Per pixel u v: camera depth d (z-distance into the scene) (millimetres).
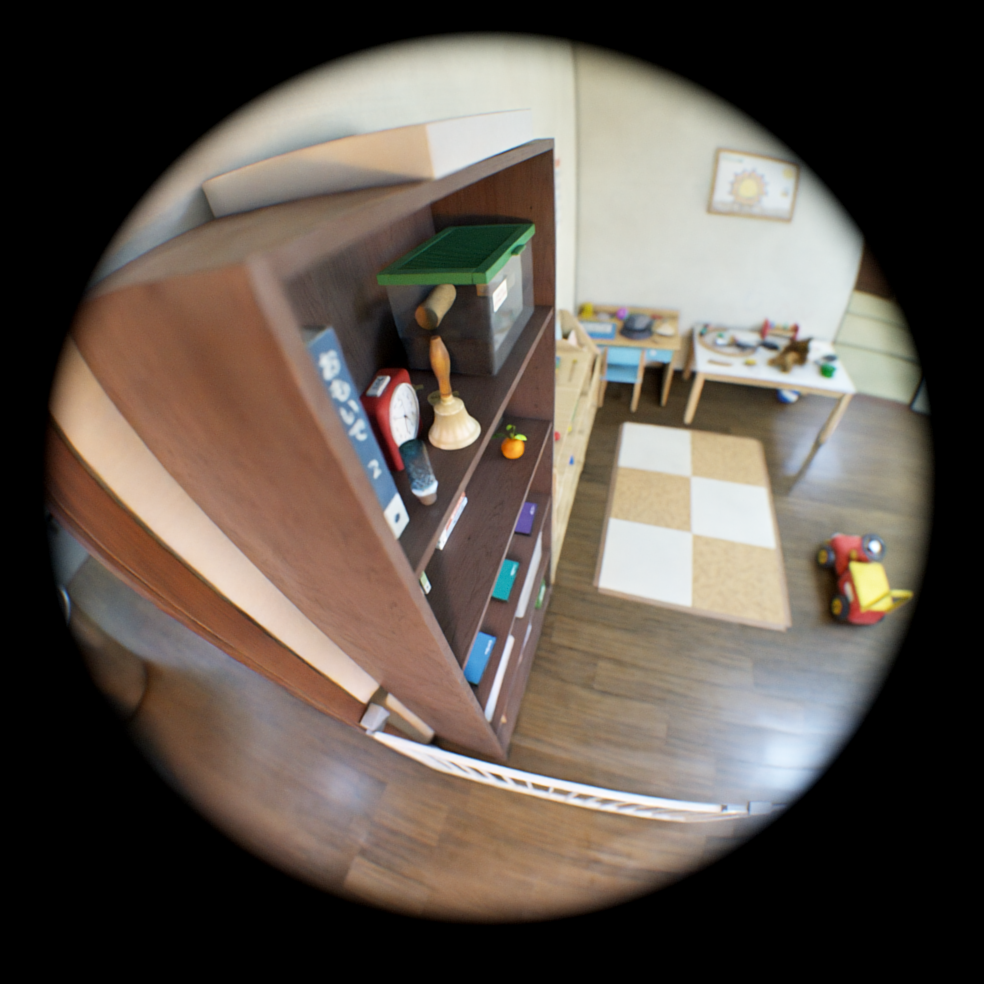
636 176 2279
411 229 776
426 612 475
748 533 2048
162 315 227
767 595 1790
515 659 1340
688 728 1459
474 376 723
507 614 1104
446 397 556
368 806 1382
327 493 320
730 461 2430
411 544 470
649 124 2037
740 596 1809
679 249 2505
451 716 1003
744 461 2416
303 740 1573
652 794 1315
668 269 2624
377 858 1247
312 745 1557
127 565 386
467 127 346
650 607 1845
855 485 2178
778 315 2559
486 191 768
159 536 428
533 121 1430
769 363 2341
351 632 659
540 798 1358
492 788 1399
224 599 530
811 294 2372
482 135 379
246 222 306
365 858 1247
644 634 1758
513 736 1526
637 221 2472
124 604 2141
